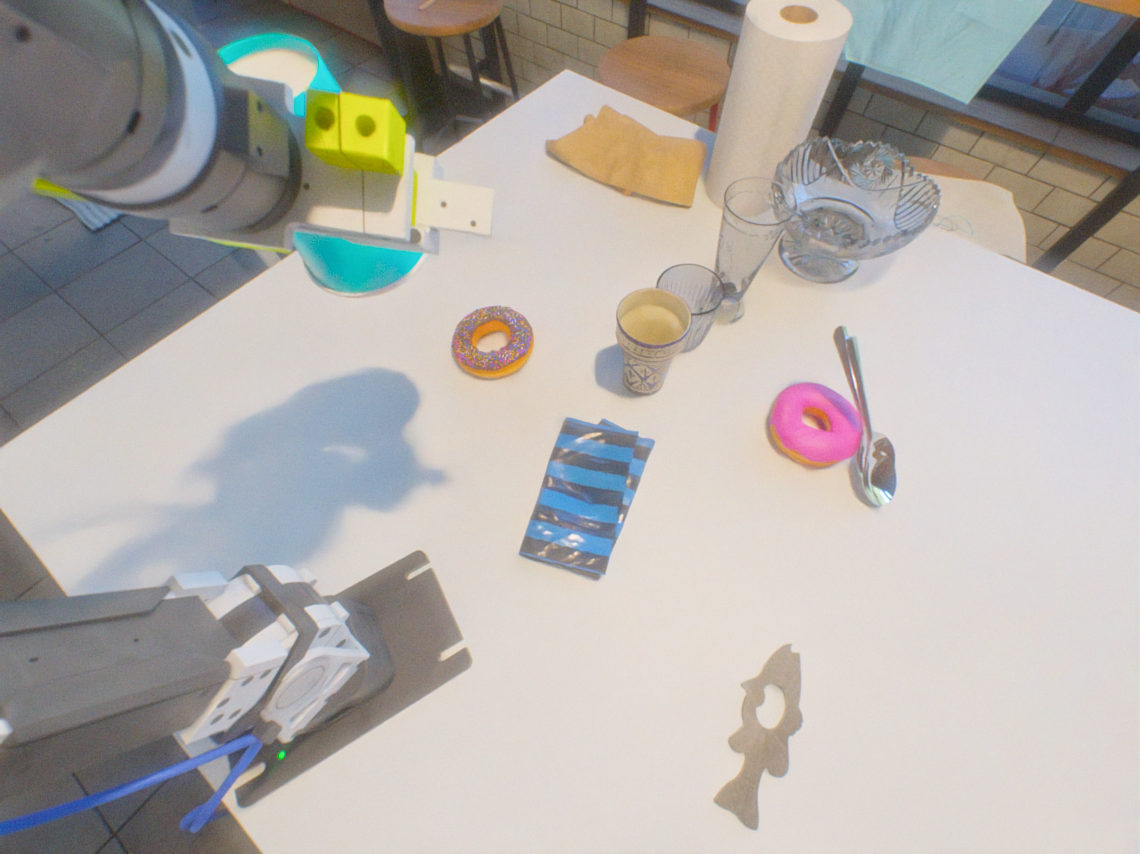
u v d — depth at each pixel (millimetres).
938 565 495
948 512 521
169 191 144
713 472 542
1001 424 572
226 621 293
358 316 645
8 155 92
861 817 399
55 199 1925
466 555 498
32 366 1551
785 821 397
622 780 410
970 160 1314
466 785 408
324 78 230
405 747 420
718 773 412
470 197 217
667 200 738
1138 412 581
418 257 323
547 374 603
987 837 393
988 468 546
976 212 937
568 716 431
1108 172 1153
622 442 542
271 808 400
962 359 616
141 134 123
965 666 452
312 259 295
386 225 199
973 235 907
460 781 409
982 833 395
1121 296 1328
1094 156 1152
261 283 672
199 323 638
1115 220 1223
